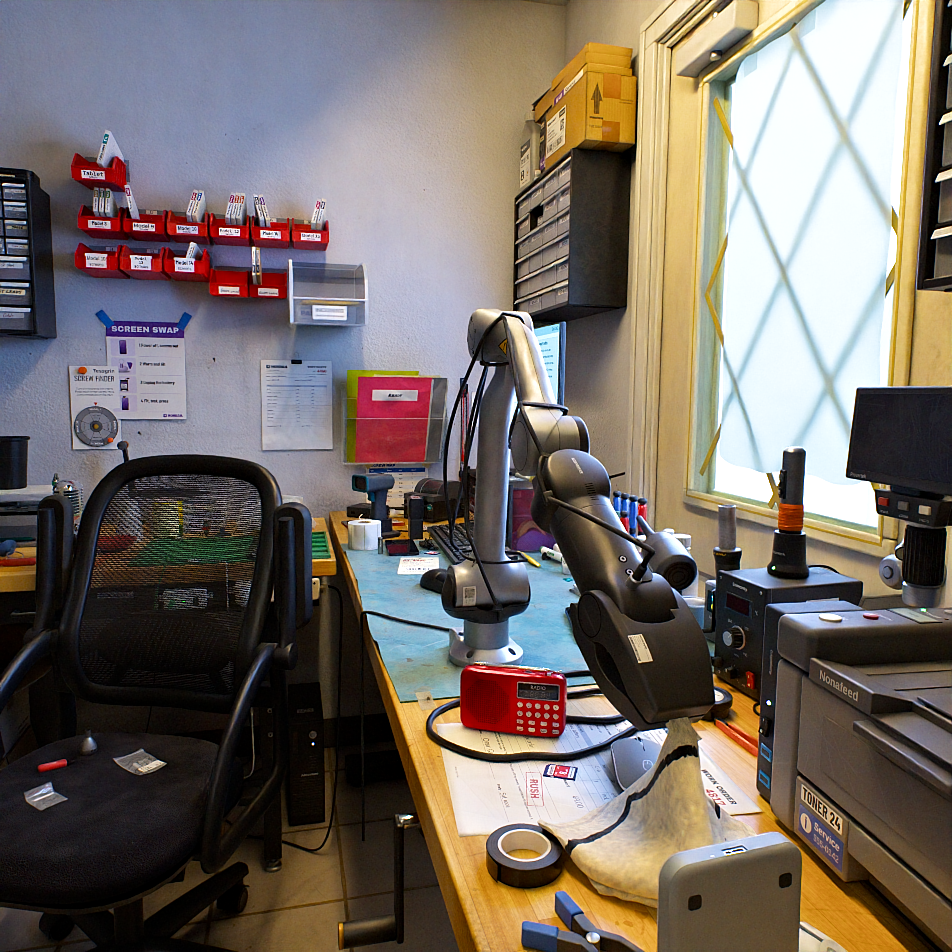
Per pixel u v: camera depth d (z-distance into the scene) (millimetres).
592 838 605
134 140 2131
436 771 739
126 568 1560
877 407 772
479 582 1008
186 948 1398
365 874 1814
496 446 973
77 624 1503
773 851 411
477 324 924
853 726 527
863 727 518
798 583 917
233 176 2205
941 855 464
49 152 2082
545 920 531
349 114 2267
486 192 2395
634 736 818
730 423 1596
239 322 2252
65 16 2056
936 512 693
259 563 1488
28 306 1966
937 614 641
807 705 602
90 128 2100
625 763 717
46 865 1095
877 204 1187
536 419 774
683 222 1766
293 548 1437
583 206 1938
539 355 851
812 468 1337
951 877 457
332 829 2000
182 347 2216
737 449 1565
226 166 2198
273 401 2297
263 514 1520
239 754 2388
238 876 1678
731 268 1579
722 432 1622
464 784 714
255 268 2067
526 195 2286
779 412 1432
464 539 1789
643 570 613
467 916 535
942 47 839
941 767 463
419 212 2350
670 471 1848
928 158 855
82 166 1941
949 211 864
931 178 854
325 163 2265
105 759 1379
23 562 1640
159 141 2147
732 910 405
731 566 1010
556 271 2073
